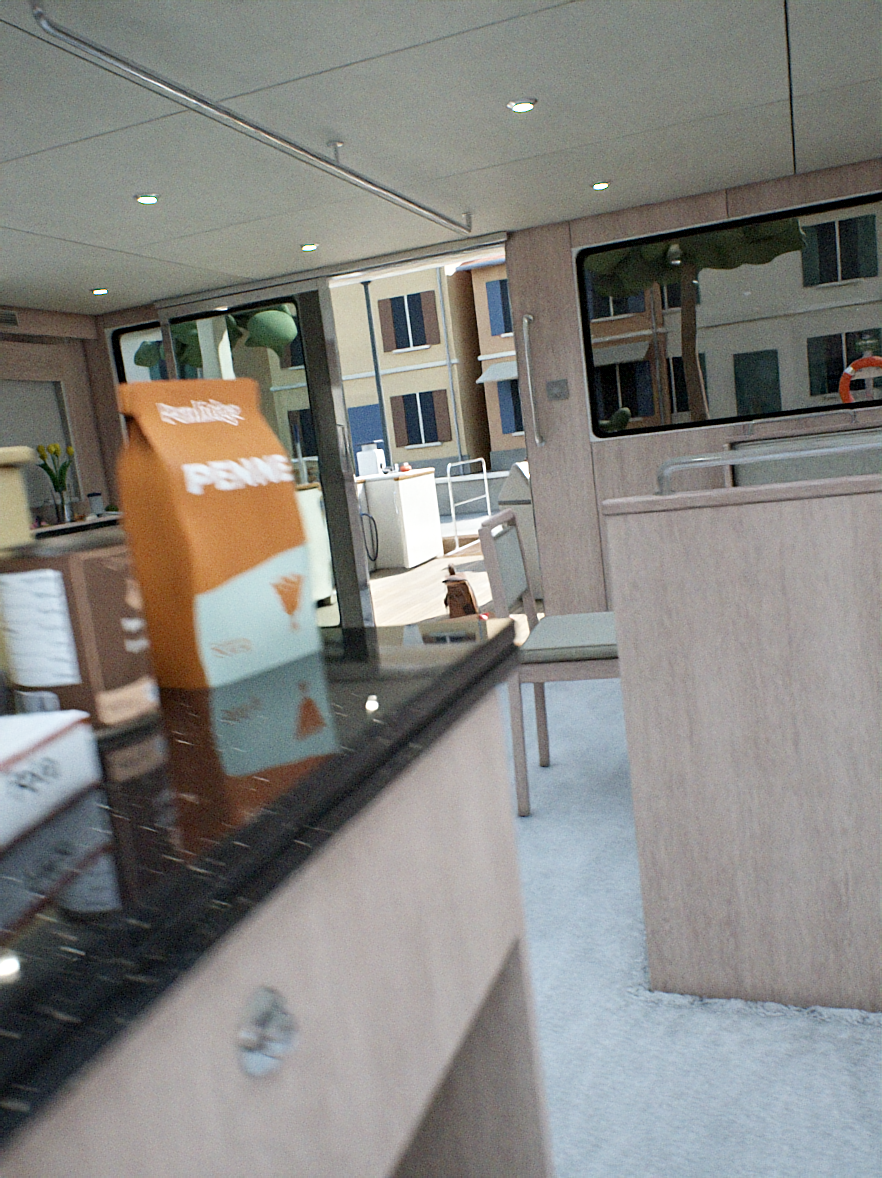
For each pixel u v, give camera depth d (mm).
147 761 488
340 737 488
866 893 1617
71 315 5053
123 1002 313
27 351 4814
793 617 1576
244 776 446
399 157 3045
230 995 393
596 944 1979
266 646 672
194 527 623
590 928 2044
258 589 665
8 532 708
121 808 423
